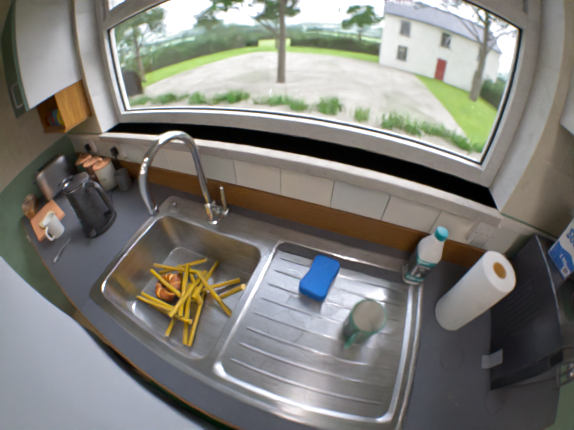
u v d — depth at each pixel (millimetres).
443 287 559
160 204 814
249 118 691
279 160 589
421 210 554
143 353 427
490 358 365
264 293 576
